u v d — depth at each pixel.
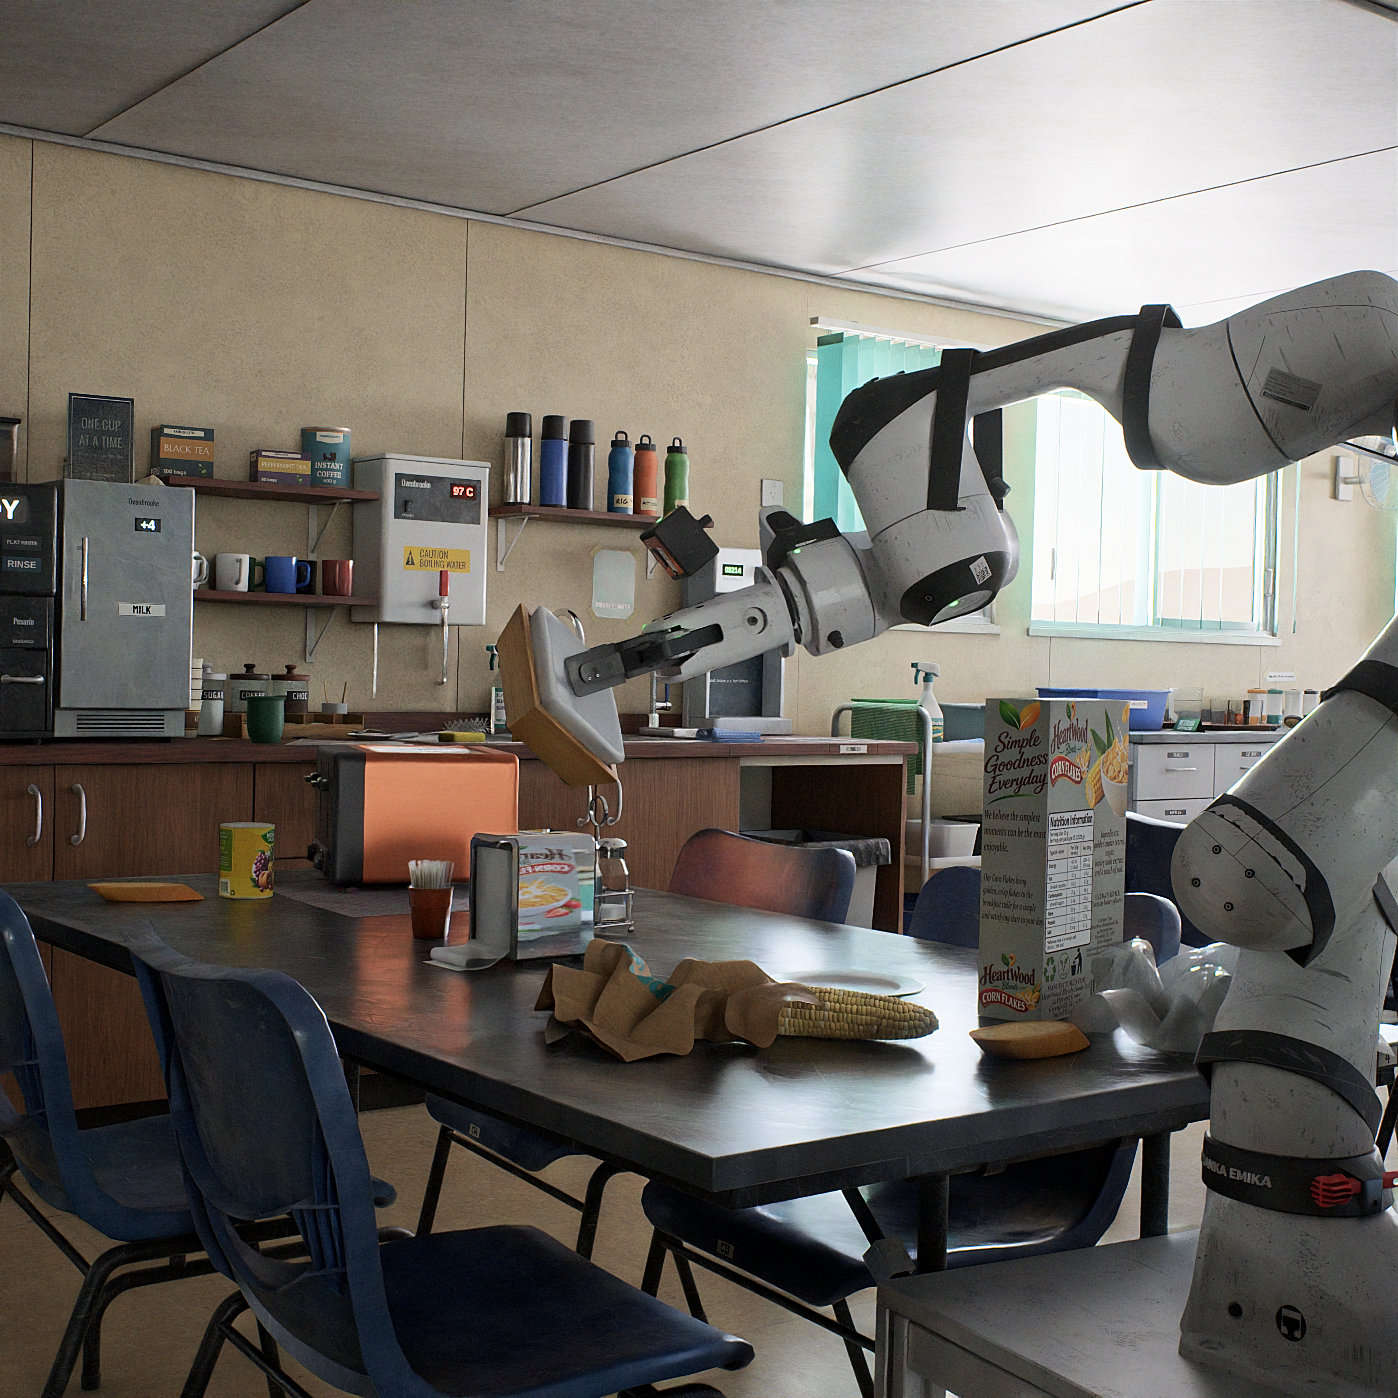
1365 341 1.229
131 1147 2.459
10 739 4.350
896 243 5.583
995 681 6.616
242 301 4.923
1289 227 5.269
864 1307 3.256
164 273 4.797
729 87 4.123
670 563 1.480
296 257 5.009
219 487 4.650
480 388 5.353
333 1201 1.549
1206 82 4.008
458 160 4.777
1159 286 6.105
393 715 5.202
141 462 4.776
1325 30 3.671
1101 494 6.811
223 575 4.701
